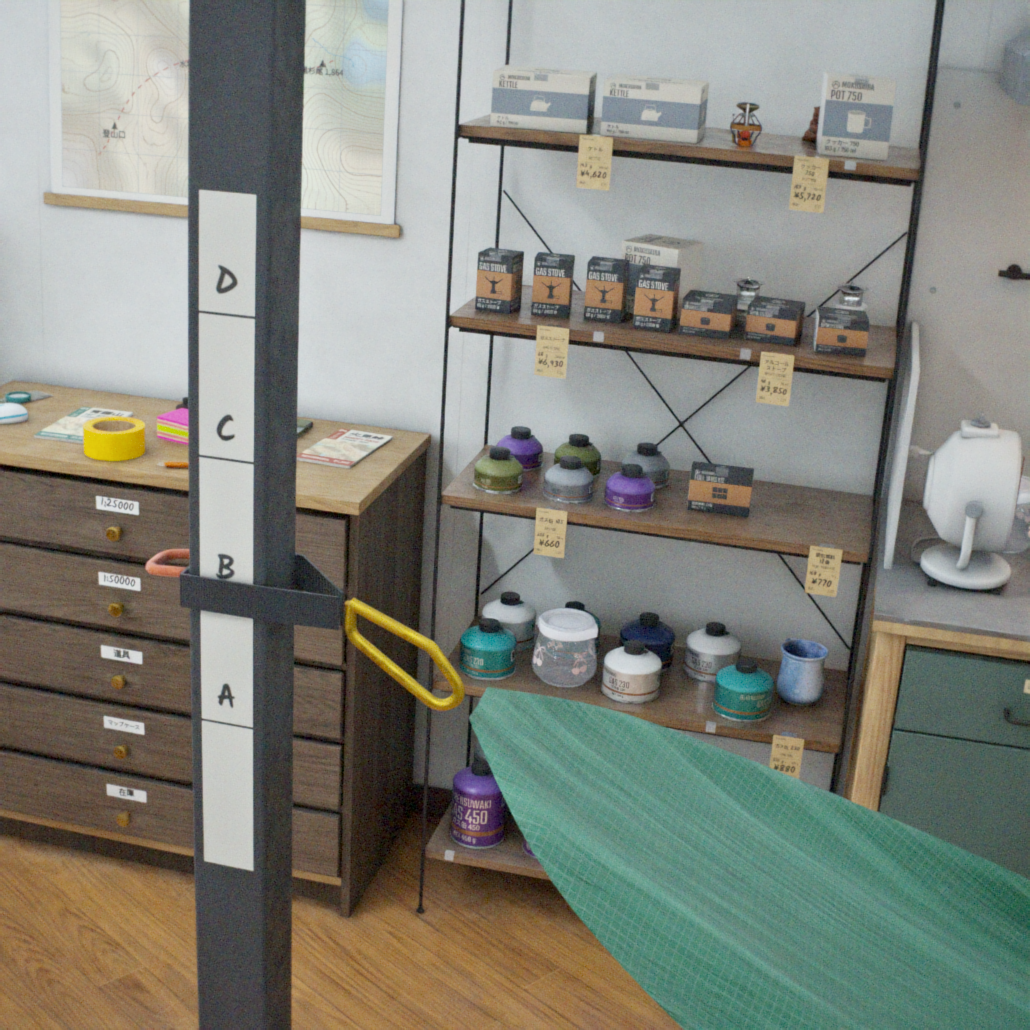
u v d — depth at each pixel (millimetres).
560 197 2977
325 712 2919
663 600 3182
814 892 1196
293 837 3024
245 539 1103
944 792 2532
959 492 2508
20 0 3104
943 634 2442
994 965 1243
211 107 1012
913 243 2493
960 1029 1143
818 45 2781
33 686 3083
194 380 1075
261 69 996
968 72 2724
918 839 1286
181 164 3128
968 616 2466
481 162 2992
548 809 1074
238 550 1107
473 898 3168
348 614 1132
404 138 3012
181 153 3121
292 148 1046
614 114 2575
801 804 1267
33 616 3031
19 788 3147
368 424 3214
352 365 3182
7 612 3043
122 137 3140
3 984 2796
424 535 3261
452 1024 2785
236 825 1181
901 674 2590
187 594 1123
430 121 2990
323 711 2919
